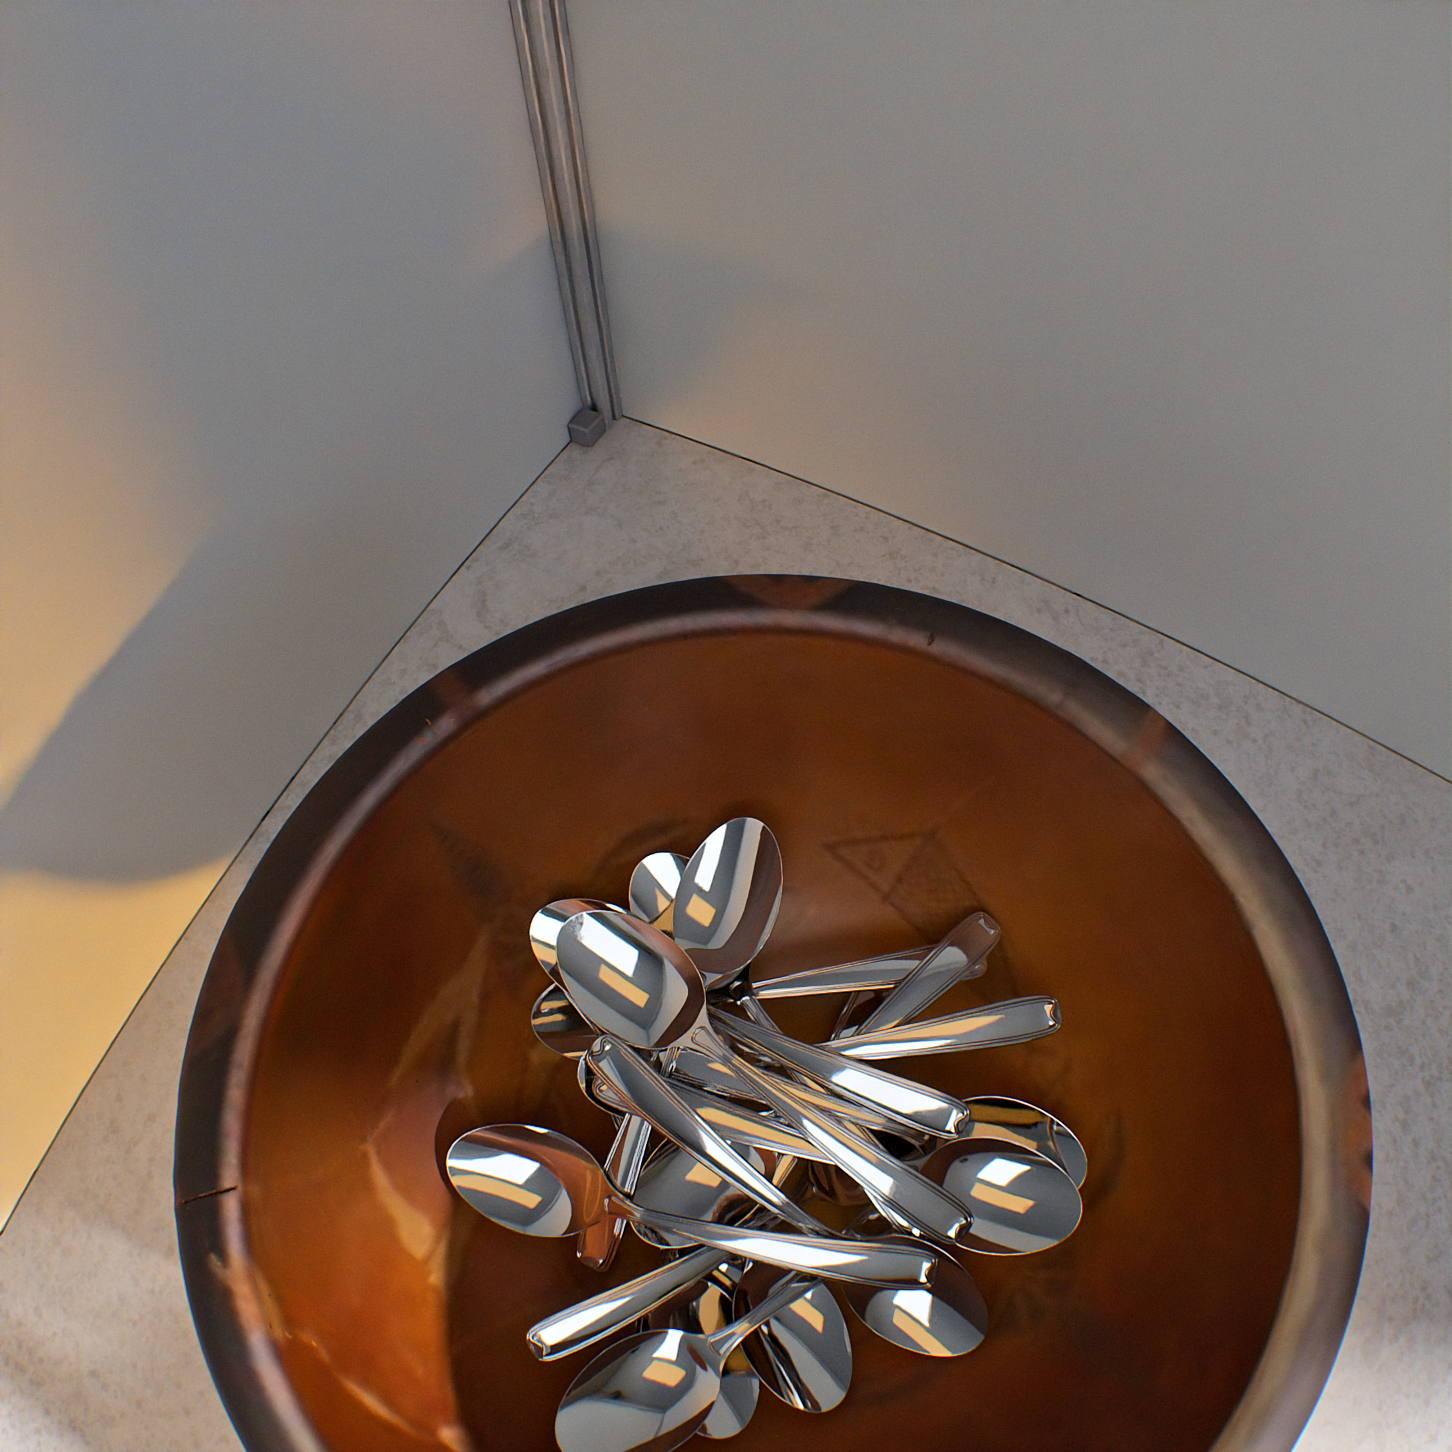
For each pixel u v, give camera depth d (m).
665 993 0.332
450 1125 0.325
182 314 0.270
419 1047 0.323
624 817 0.371
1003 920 0.362
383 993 0.309
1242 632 0.461
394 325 0.377
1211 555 0.430
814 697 0.344
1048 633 0.499
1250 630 0.456
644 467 0.563
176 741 0.365
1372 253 0.257
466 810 0.324
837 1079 0.314
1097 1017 0.331
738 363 0.494
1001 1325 0.292
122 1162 0.359
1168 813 0.280
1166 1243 0.268
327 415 0.367
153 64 0.203
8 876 0.295
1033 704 0.299
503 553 0.531
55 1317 0.317
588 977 0.332
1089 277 0.339
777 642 0.319
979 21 0.264
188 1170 0.219
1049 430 0.423
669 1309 0.301
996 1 0.254
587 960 0.334
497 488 0.525
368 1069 0.299
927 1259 0.288
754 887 0.352
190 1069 0.234
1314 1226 0.208
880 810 0.373
